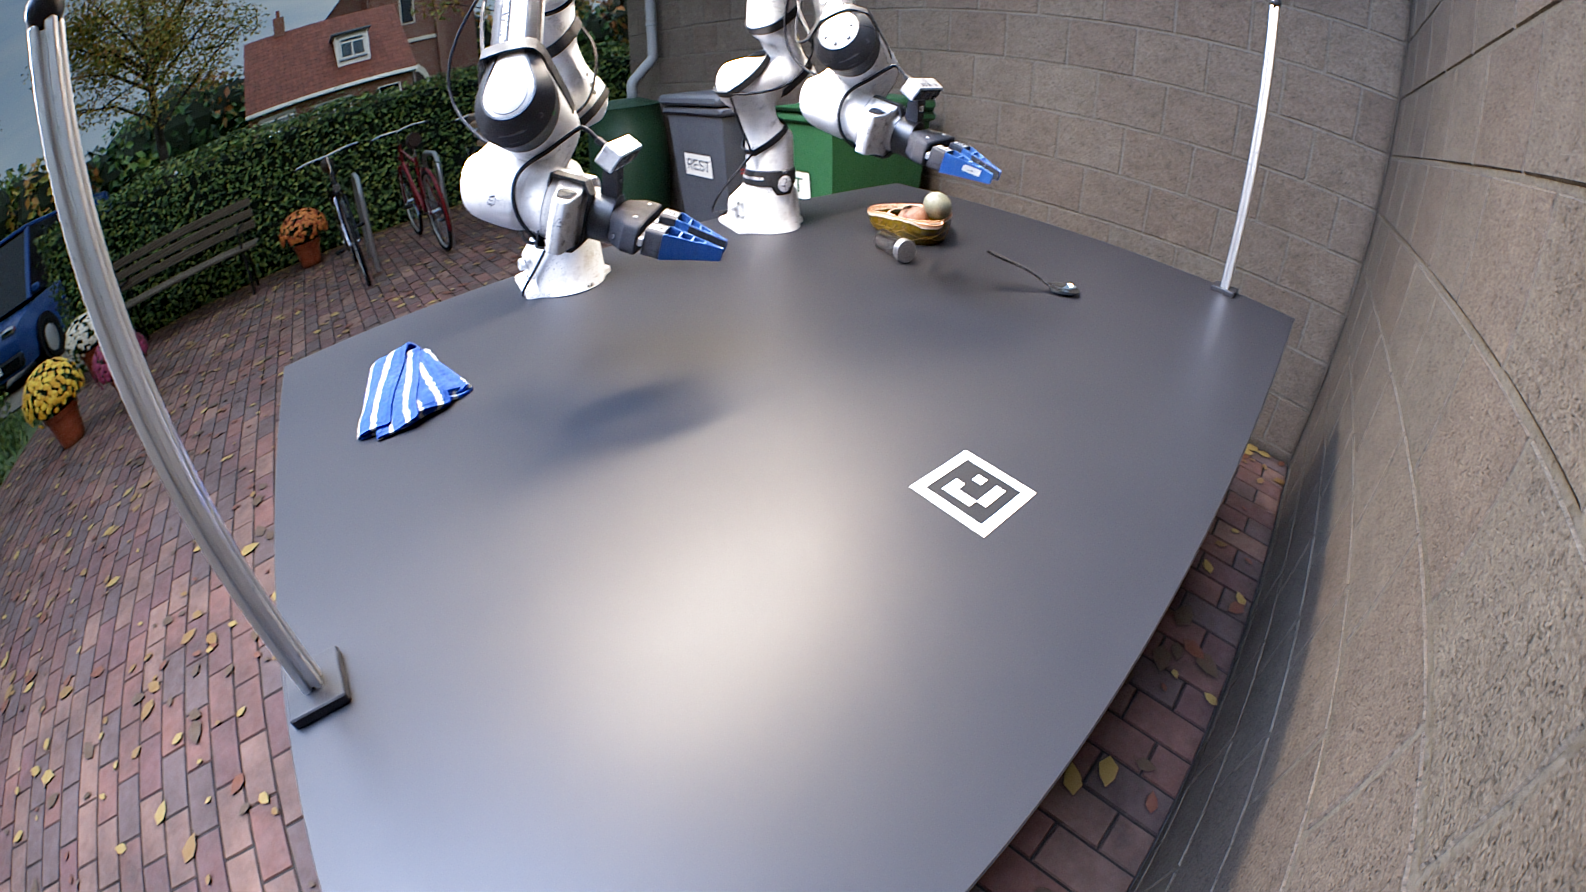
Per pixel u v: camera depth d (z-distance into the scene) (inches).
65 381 78.15
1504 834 4.75
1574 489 6.36
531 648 17.43
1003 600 19.02
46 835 21.36
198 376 109.50
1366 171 51.50
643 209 27.23
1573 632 5.06
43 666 37.19
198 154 137.99
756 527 22.07
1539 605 6.81
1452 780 7.78
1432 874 6.58
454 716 15.18
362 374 33.06
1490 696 7.70
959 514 22.50
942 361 32.53
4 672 32.99
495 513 22.55
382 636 17.25
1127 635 17.46
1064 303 40.27
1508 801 5.21
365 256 179.97
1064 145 86.42
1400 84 42.28
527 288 42.32
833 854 12.64
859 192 67.46
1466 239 18.24
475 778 13.69
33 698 32.77
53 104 4.51
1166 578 19.32
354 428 27.85
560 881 11.73
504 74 21.07
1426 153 28.97
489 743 14.62
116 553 57.64
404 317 40.55
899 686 16.57
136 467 76.91
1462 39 18.14
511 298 41.90
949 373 31.43
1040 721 15.31
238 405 94.99
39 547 54.72
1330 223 58.74
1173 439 26.48
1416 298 27.48
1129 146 78.24
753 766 14.61
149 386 8.96
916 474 24.51
